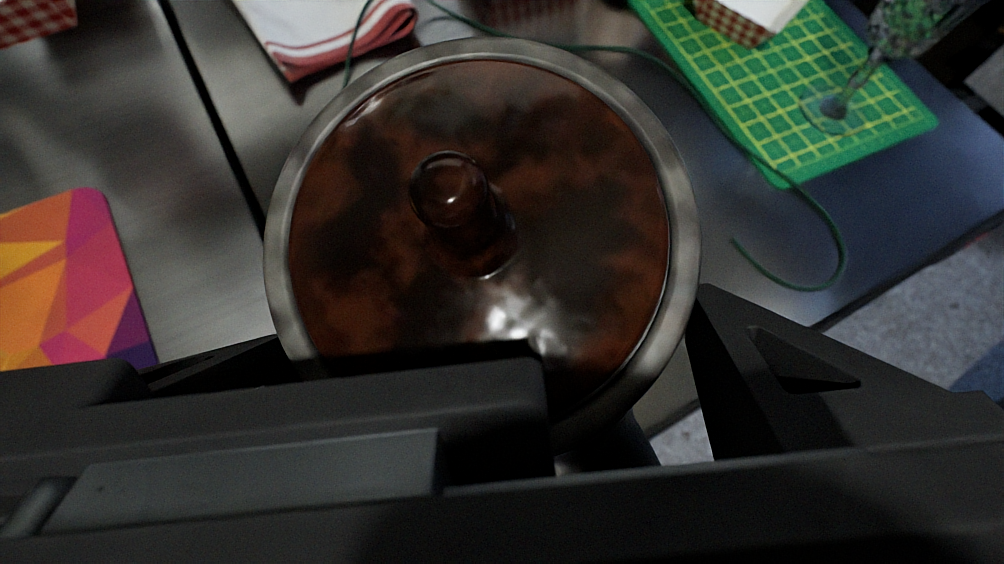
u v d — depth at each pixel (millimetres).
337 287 98
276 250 104
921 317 1494
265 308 428
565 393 92
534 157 98
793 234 489
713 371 102
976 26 2027
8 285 420
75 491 57
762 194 506
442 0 589
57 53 524
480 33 571
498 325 93
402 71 108
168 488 55
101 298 421
